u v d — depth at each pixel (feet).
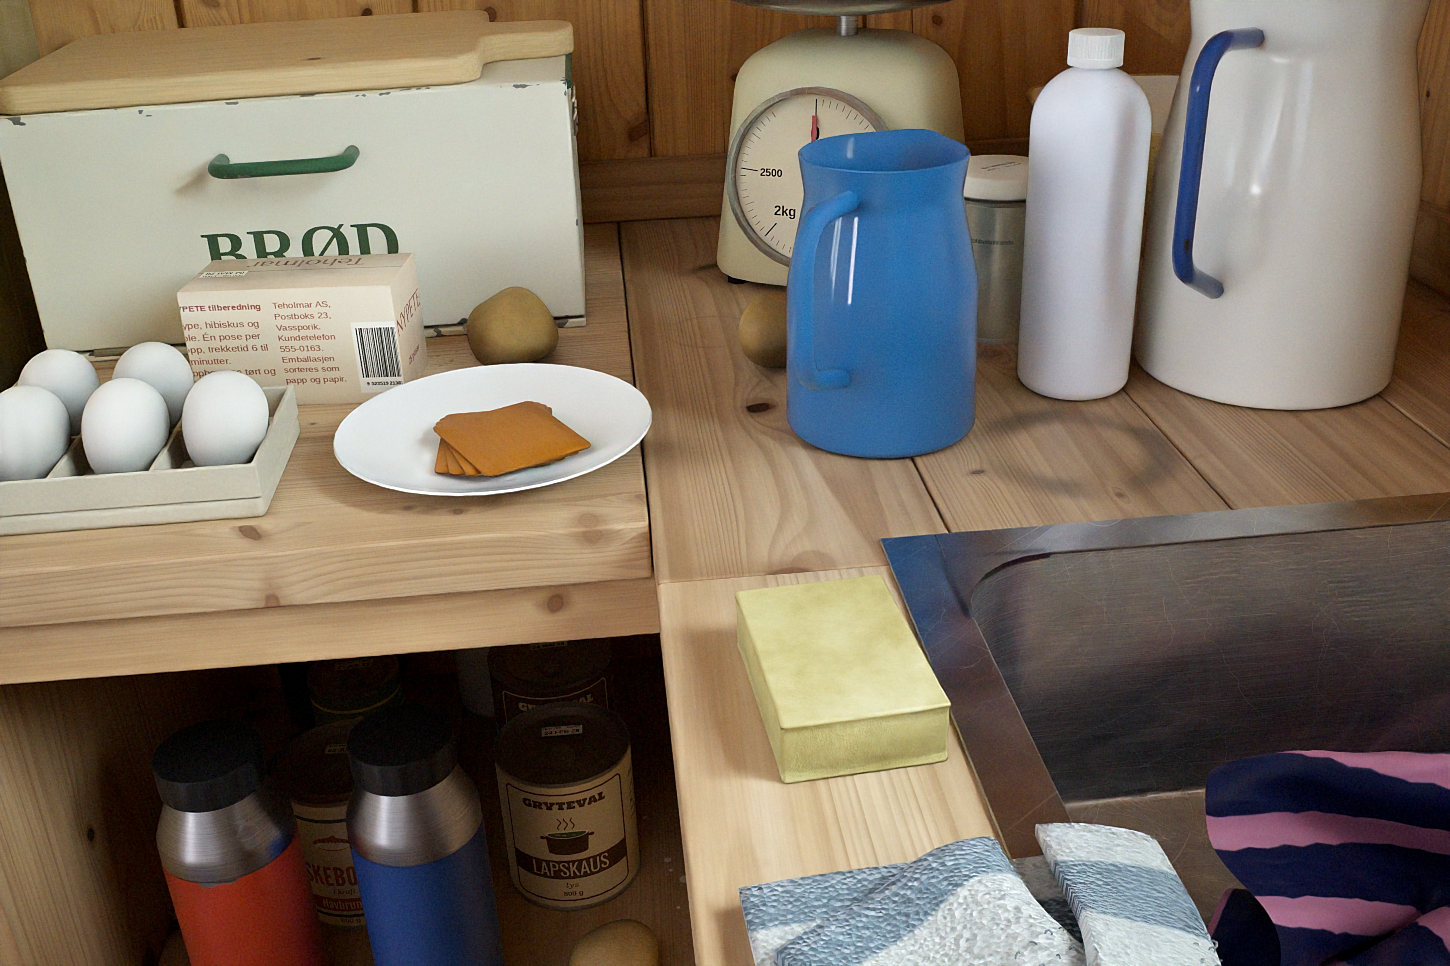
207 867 2.680
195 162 2.813
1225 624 2.194
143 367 2.399
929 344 2.322
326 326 2.642
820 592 1.863
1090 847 1.442
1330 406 2.526
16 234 3.259
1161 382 2.678
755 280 3.225
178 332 2.965
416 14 3.371
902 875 1.407
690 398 2.682
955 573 2.051
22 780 2.635
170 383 2.418
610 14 3.590
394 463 2.416
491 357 2.791
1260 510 2.191
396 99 2.800
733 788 1.640
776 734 1.663
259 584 2.216
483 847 2.855
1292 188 2.361
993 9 3.677
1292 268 2.415
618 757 3.327
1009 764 1.651
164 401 2.329
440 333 3.026
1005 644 2.153
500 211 2.923
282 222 2.885
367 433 2.492
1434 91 3.113
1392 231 2.415
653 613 2.361
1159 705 2.252
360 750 2.703
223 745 2.729
